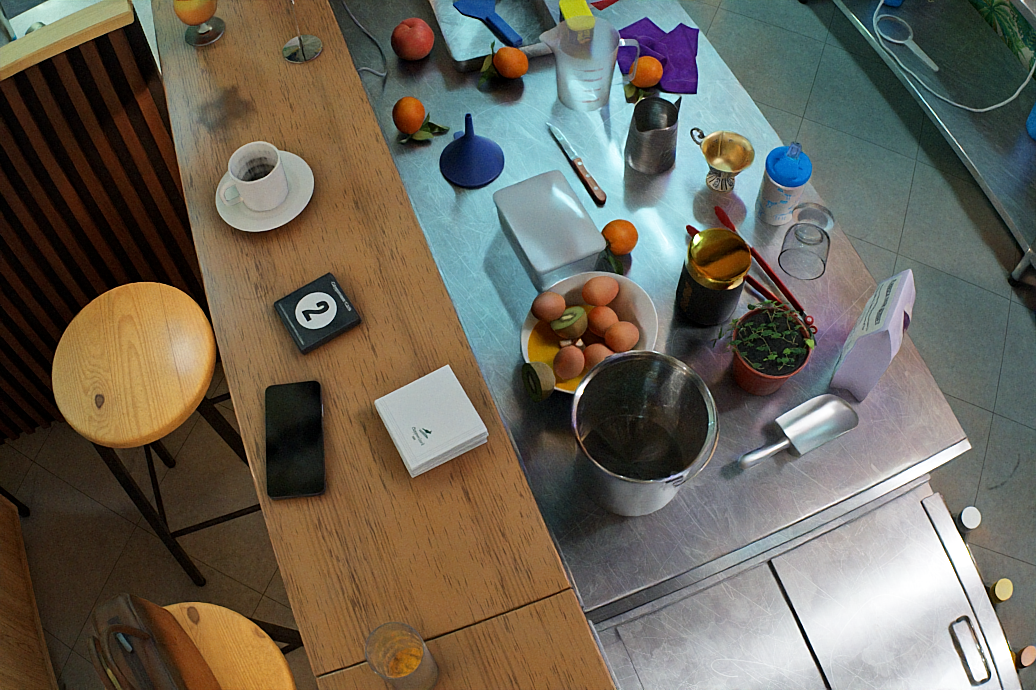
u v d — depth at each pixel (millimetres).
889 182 2723
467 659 984
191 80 1435
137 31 1459
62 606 2127
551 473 1354
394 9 1856
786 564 1273
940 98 2647
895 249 2599
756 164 1628
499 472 1094
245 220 1269
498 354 1453
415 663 969
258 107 1396
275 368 1170
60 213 1733
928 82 2689
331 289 1209
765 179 1491
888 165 2757
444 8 1846
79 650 2069
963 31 2822
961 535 1406
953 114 2621
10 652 1767
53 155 1587
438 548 1049
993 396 2351
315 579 1033
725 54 3001
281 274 1240
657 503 1274
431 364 1167
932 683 1162
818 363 1428
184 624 1342
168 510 2266
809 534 1291
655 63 1670
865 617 1225
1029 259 2388
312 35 1467
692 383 1230
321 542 1055
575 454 1367
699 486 1336
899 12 2857
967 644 1186
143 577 2175
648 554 1288
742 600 1257
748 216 1571
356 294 1221
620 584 1268
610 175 1621
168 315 1622
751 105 1699
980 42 2798
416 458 1076
